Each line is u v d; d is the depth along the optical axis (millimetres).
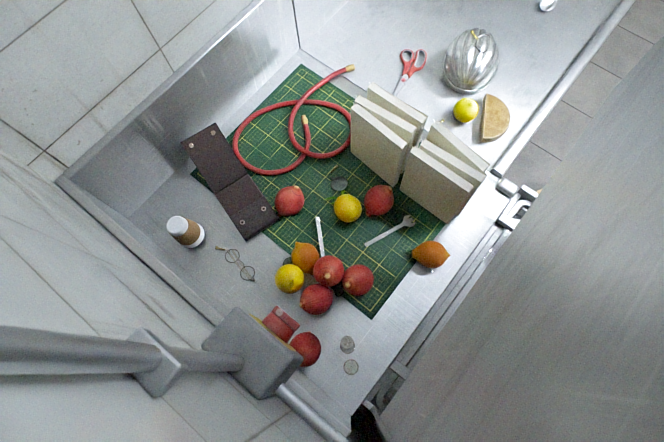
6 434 160
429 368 482
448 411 291
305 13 1203
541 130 2163
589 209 322
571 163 584
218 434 324
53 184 865
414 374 555
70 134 857
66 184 884
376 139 990
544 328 232
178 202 1135
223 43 1013
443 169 912
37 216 512
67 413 201
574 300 220
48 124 805
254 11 1031
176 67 974
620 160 339
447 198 978
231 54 1059
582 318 196
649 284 161
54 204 670
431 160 920
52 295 321
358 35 1301
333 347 1001
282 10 1114
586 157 503
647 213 212
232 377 531
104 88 855
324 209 1113
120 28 804
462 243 1076
